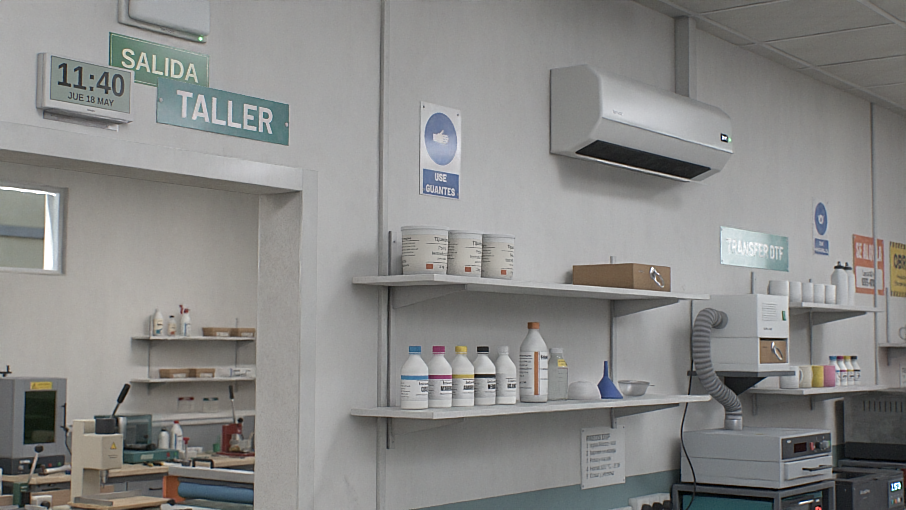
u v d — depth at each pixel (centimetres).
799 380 549.8
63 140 286.2
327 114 355.6
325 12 356.6
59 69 283.1
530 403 393.7
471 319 404.2
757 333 502.1
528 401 397.4
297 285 344.6
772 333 512.7
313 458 344.7
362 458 361.4
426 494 383.1
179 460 877.0
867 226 684.6
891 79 635.3
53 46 286.0
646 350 491.3
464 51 406.9
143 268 931.0
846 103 667.5
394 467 372.1
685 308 517.8
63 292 876.4
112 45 298.5
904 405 617.0
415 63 387.1
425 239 355.3
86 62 288.9
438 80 395.7
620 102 441.7
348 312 359.2
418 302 383.7
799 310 553.5
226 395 989.1
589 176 463.5
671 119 470.5
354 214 362.8
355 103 365.0
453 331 396.7
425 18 391.8
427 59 391.8
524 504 423.1
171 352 948.3
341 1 362.0
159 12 304.3
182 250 960.4
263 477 347.8
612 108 437.0
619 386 474.3
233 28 329.1
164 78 310.2
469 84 408.3
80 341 885.7
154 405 934.0
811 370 555.7
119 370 910.7
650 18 504.3
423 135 388.3
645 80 499.1
